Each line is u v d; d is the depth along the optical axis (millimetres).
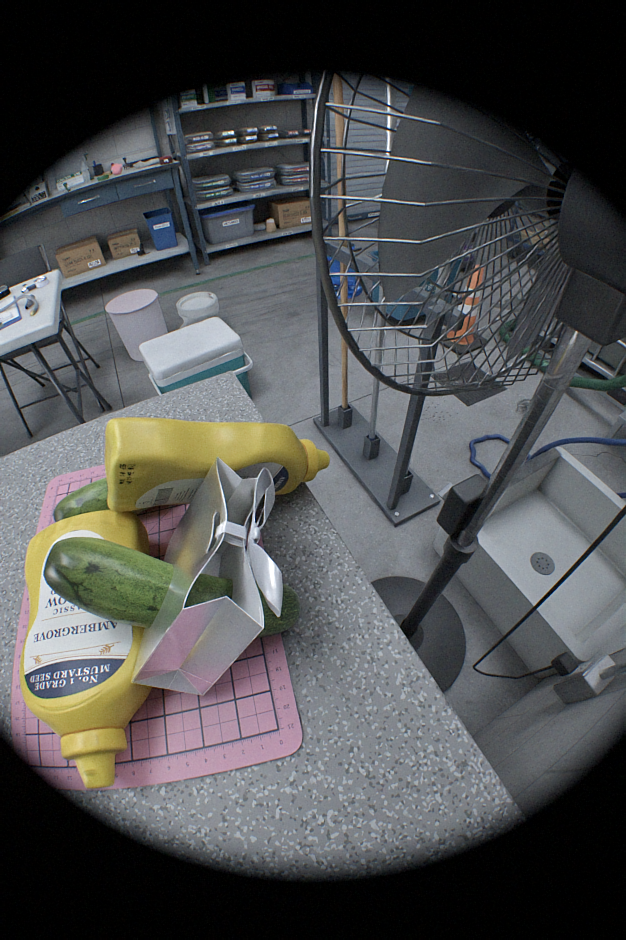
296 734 217
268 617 230
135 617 197
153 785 200
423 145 188
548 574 1146
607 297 238
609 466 1481
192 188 2649
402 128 174
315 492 1465
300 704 232
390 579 1203
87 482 360
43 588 231
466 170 171
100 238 2945
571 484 1212
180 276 3025
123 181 2243
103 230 2911
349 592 280
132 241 2763
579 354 296
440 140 188
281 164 3026
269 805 194
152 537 316
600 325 253
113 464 206
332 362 2046
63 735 179
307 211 3297
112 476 212
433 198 224
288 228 3328
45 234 2679
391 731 218
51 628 212
